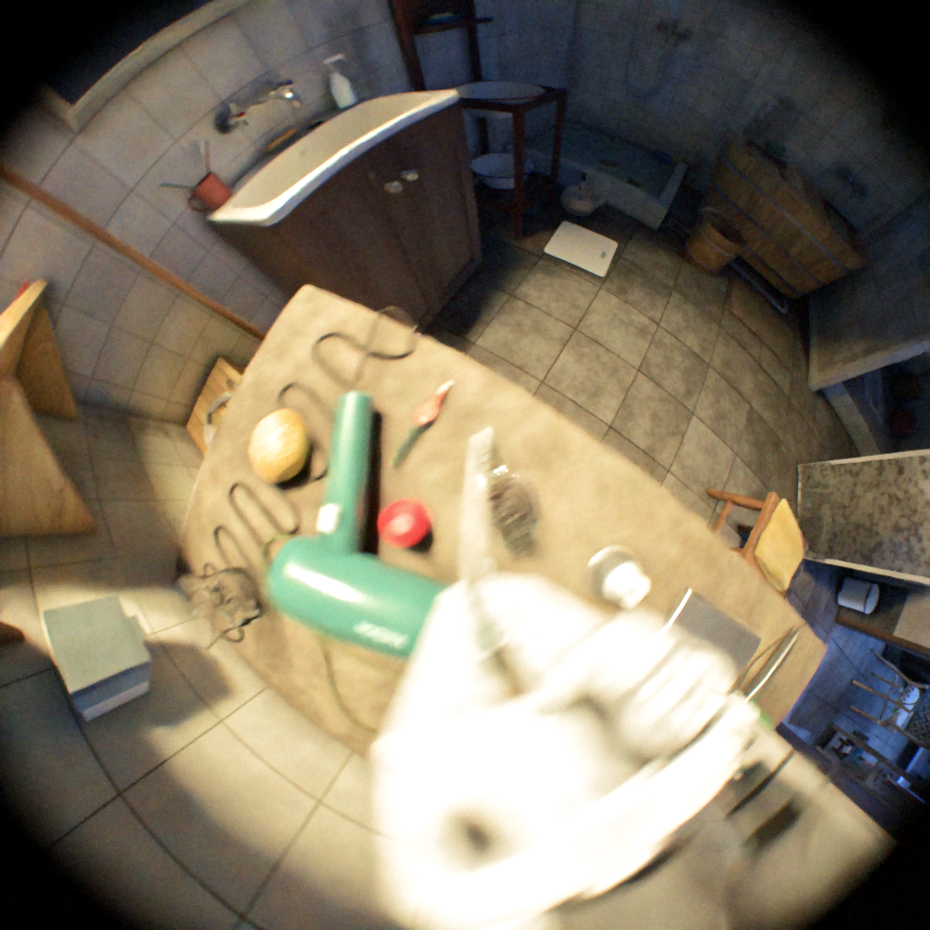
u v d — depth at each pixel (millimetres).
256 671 274
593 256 1042
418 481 263
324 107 321
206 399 680
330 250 467
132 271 267
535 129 987
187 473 535
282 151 330
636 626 57
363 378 278
